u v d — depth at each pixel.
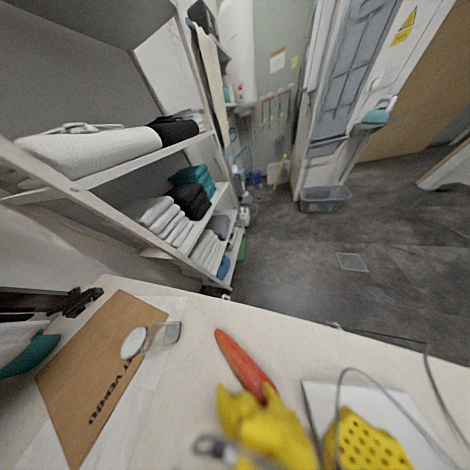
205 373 0.220
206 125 1.197
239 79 1.483
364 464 0.131
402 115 1.697
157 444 0.187
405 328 0.745
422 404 0.160
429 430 0.143
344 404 0.161
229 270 1.153
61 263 0.406
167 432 0.191
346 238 1.227
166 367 0.240
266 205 2.002
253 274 1.199
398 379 0.174
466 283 0.825
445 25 1.254
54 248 0.394
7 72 0.338
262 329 0.240
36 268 0.369
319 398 0.168
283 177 2.307
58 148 0.217
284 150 2.311
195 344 0.252
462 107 1.588
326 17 0.832
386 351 0.190
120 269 0.549
